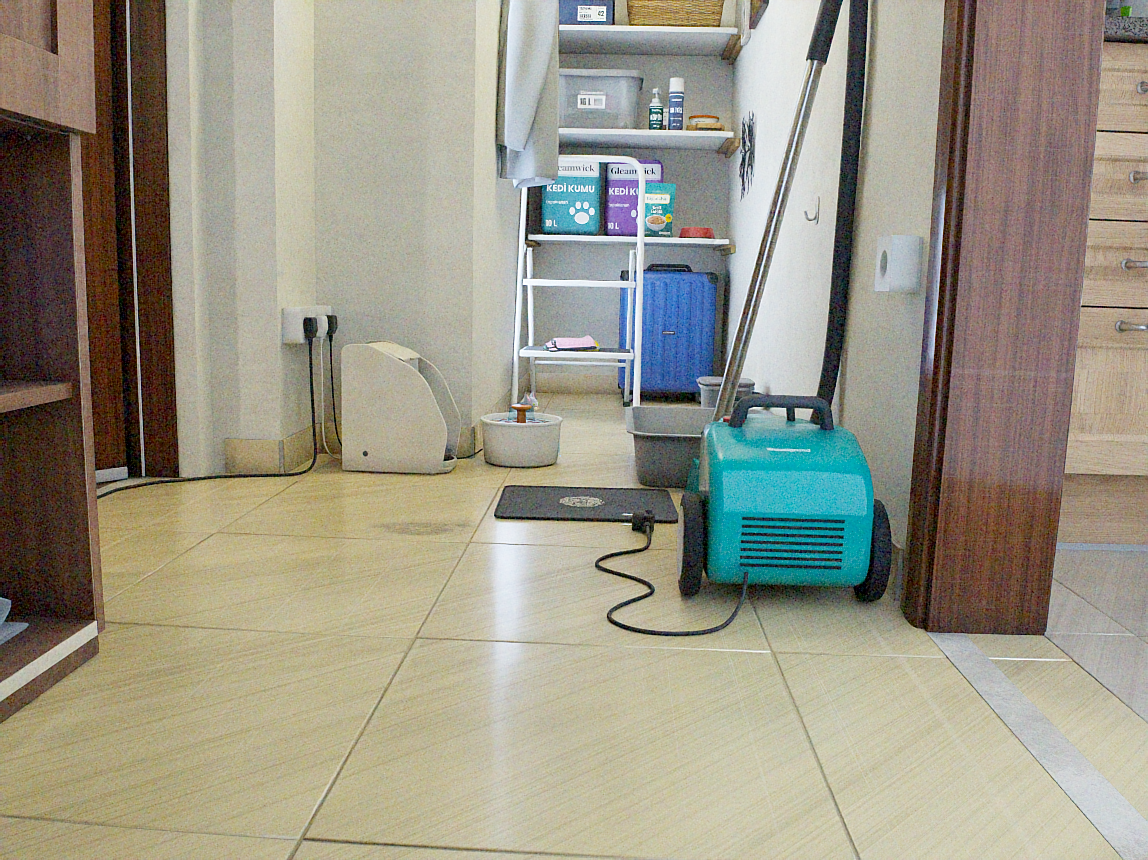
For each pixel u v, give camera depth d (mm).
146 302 2054
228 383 2156
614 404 3588
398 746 924
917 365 1344
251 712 987
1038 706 1040
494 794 841
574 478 2219
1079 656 1186
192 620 1245
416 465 2210
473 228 2354
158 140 1998
